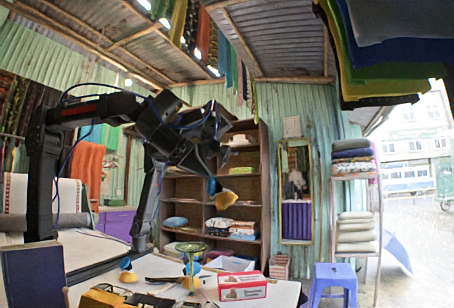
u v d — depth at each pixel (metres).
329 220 1.757
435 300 0.846
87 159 1.636
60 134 0.410
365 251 1.241
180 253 2.343
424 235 2.394
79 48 2.018
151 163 0.672
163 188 2.605
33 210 0.312
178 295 0.420
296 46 1.700
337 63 0.544
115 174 2.520
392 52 0.275
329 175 1.913
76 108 0.365
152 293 0.397
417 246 2.046
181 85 3.107
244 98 1.525
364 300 1.197
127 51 2.282
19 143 1.325
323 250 1.800
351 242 1.355
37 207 0.316
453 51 0.212
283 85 2.319
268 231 1.994
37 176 0.327
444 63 0.285
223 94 2.731
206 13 1.067
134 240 0.680
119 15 1.595
